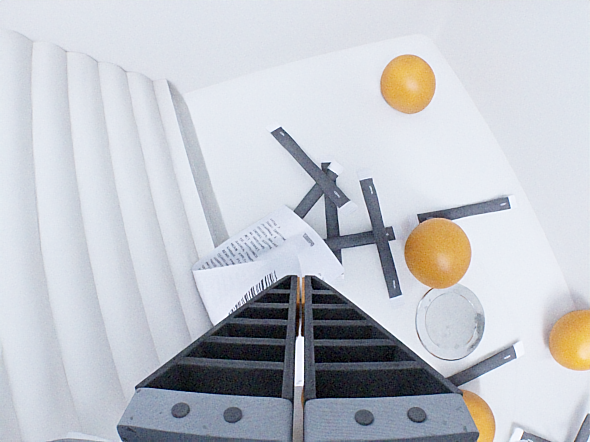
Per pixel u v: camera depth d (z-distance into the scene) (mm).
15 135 151
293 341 98
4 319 117
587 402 225
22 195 144
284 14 252
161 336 175
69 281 146
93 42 207
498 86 265
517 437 213
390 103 278
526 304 250
